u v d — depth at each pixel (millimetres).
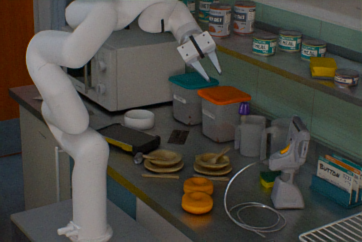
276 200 2106
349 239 1953
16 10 4317
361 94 1884
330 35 2270
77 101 1795
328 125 2351
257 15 2563
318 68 1994
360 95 1876
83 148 1843
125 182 2285
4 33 4320
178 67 2934
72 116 1793
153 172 2329
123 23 1859
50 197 2996
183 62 2940
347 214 2089
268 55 2219
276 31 2481
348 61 2187
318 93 2365
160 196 2167
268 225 2015
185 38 1946
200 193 2105
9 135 4555
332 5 2240
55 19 7744
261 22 2541
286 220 2045
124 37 2922
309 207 2125
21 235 2042
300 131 2013
